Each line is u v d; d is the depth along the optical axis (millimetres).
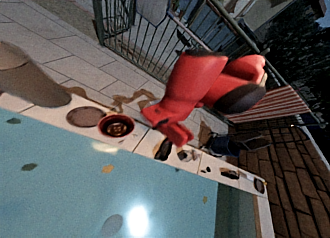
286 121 1695
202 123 1772
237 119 1841
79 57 1133
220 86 181
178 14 3685
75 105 507
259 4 2886
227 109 185
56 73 954
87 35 1307
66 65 1027
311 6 21641
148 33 2090
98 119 528
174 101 179
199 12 3124
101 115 543
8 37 880
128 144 558
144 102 1328
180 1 3445
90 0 1606
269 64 929
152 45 1980
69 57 1075
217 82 184
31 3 1105
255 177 1048
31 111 420
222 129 2021
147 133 641
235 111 185
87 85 1052
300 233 977
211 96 195
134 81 1388
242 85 165
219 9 726
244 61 274
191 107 193
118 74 1302
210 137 1726
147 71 1605
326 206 960
